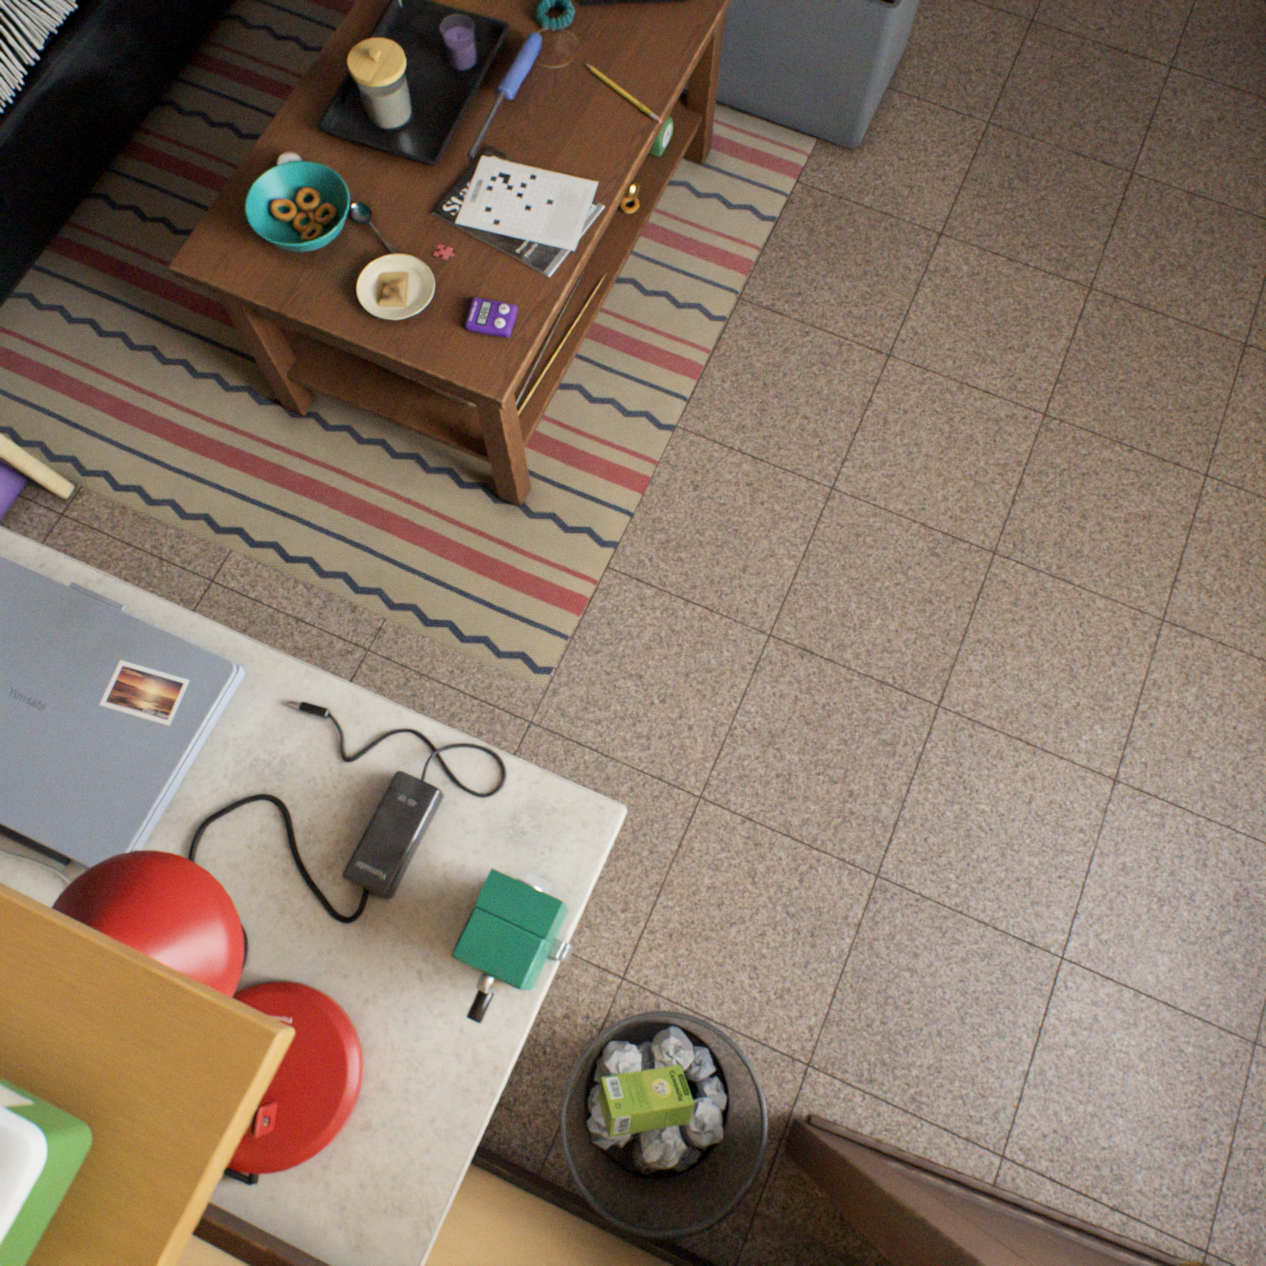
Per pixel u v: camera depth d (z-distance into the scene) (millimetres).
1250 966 1619
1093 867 1665
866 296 2006
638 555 1827
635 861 1658
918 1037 1580
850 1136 1472
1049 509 1866
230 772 951
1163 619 1802
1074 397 1940
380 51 1500
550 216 1530
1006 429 1917
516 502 1832
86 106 1907
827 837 1674
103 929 559
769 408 1924
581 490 1860
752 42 1974
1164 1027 1589
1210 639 1791
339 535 1826
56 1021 453
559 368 1792
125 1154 437
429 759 947
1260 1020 1594
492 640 1768
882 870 1659
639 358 1949
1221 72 2197
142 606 1001
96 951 462
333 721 962
